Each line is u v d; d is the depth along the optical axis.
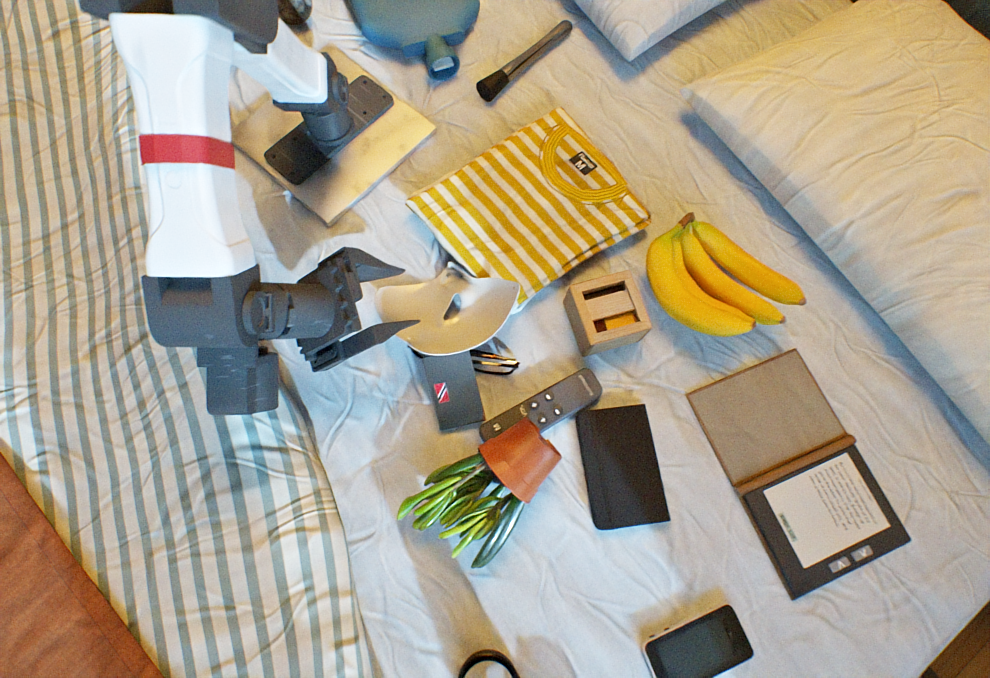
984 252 0.665
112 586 0.570
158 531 0.588
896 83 0.743
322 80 0.661
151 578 0.572
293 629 0.550
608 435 0.687
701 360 0.740
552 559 0.654
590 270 0.776
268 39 0.457
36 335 0.649
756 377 0.730
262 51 0.480
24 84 0.767
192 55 0.379
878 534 0.664
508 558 0.653
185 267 0.417
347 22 0.911
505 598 0.639
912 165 0.702
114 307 0.652
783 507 0.670
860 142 0.725
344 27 0.907
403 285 0.758
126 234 0.666
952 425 0.723
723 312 0.684
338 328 0.577
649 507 0.661
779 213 0.817
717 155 0.846
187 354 0.624
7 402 0.621
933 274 0.675
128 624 0.559
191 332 0.431
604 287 0.713
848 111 0.739
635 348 0.742
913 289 0.685
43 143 0.735
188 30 0.374
